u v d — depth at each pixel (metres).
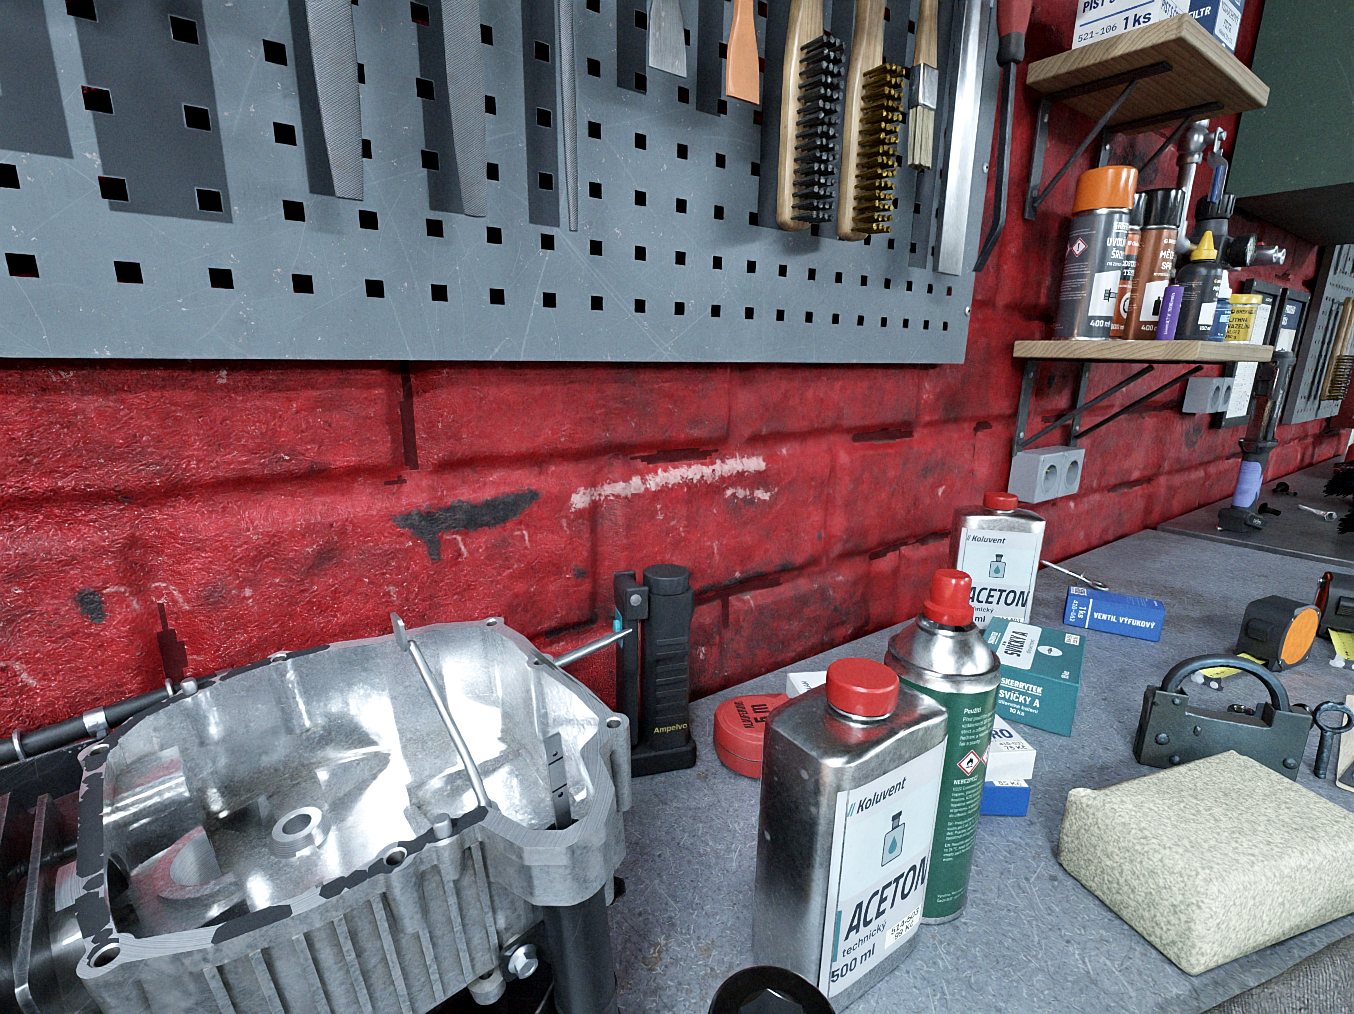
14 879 0.208
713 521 0.625
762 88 0.522
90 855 0.218
